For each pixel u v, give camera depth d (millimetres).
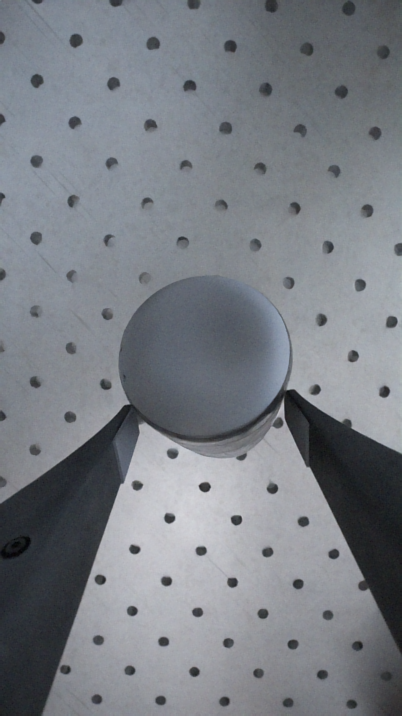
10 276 308
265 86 299
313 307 312
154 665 346
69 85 293
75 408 320
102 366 316
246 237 306
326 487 88
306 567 337
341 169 301
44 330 313
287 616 342
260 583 338
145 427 322
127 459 110
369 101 295
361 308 313
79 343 314
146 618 341
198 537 333
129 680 348
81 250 306
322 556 336
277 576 338
